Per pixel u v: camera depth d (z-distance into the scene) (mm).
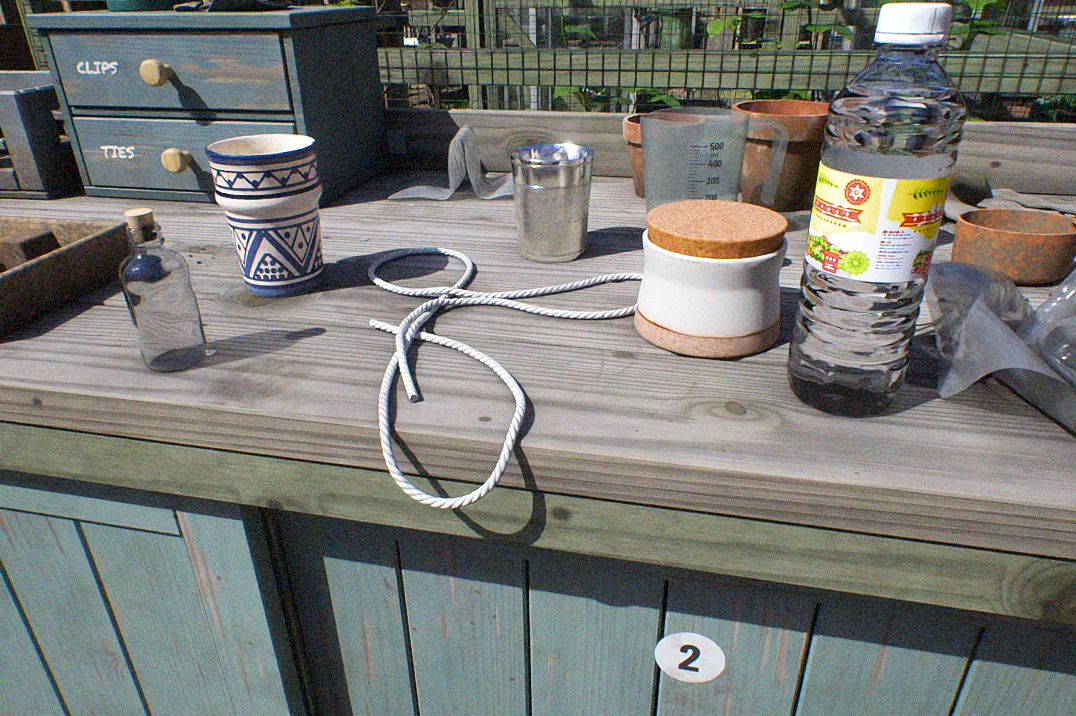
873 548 383
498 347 502
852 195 365
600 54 985
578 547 426
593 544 423
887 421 413
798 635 485
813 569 397
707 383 454
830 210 377
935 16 334
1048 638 444
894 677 483
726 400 436
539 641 542
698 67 965
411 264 651
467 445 408
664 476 388
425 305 541
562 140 918
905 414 420
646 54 972
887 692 490
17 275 535
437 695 596
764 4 2143
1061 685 457
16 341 520
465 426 414
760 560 402
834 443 395
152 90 789
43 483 537
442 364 481
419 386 456
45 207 833
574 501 412
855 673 489
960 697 481
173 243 712
